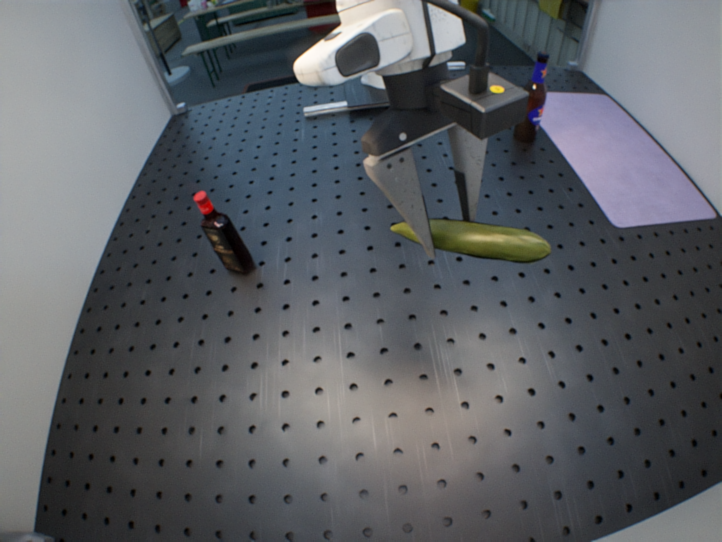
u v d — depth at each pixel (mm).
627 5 708
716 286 505
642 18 674
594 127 807
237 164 815
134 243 696
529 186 686
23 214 462
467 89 194
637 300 513
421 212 313
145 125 888
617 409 419
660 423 404
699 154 636
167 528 376
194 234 688
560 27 2487
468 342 507
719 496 274
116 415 474
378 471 415
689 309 488
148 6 4511
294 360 514
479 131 194
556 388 451
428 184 708
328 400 476
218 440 450
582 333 493
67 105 563
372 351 513
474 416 444
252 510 393
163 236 697
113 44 699
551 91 933
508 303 537
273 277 605
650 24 656
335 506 393
